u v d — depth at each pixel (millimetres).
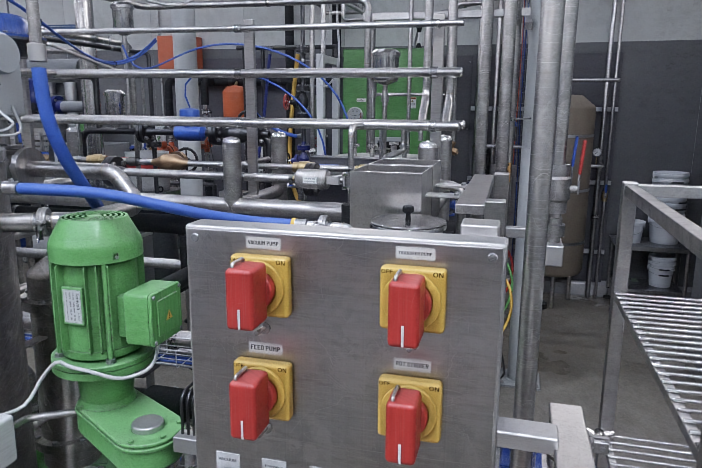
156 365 2946
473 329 614
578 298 5928
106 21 6830
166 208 1152
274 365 664
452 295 612
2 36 1222
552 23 755
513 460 885
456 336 620
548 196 802
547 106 775
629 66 5577
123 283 1201
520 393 860
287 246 648
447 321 619
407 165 1486
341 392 666
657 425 3582
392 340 569
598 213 5864
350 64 5644
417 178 1304
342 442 678
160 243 4201
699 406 3817
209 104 6704
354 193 1347
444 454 649
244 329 608
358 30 6137
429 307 589
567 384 4092
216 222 687
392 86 5585
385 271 609
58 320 1200
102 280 1162
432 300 602
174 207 1157
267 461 706
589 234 5923
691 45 5421
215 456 726
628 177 5762
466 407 632
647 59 5530
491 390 622
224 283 677
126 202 1135
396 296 559
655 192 1319
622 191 1340
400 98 5587
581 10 5588
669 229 940
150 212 2362
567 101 1398
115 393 1246
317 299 652
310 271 647
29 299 1588
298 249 646
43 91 1216
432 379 632
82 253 1139
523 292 835
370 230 650
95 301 1175
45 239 6976
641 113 5627
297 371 675
